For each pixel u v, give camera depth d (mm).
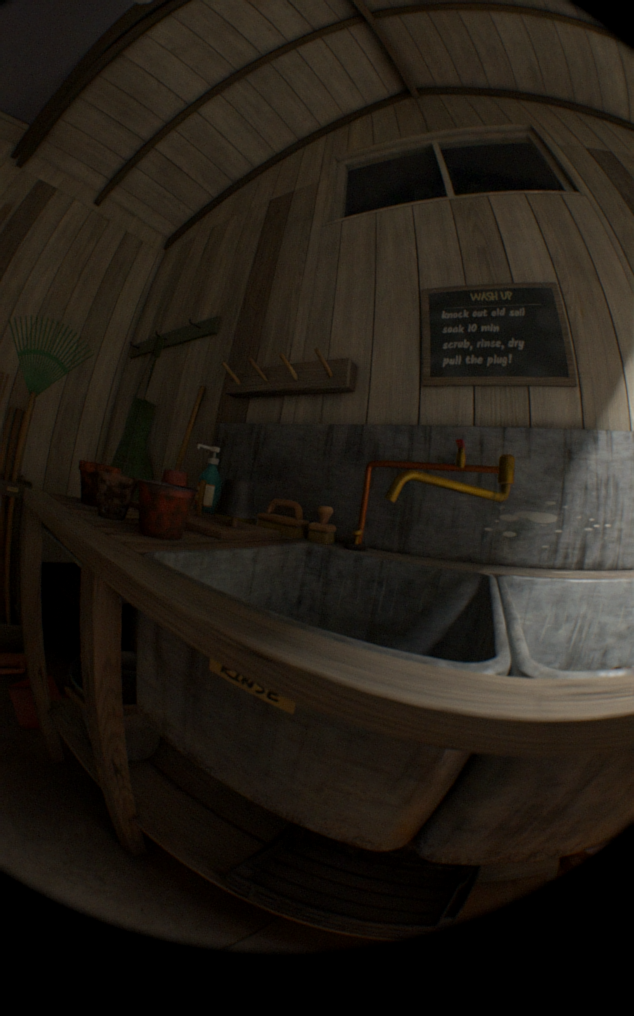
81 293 1445
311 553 672
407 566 556
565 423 555
